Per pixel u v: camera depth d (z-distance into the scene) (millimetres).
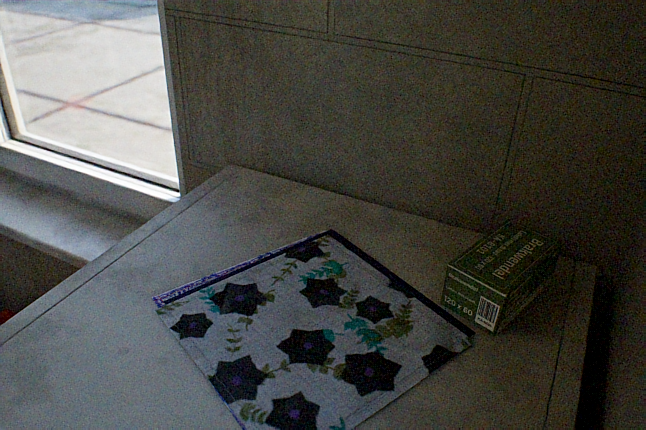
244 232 607
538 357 463
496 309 469
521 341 479
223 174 718
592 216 574
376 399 418
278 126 705
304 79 655
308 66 644
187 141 792
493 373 447
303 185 700
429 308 507
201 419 401
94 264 551
